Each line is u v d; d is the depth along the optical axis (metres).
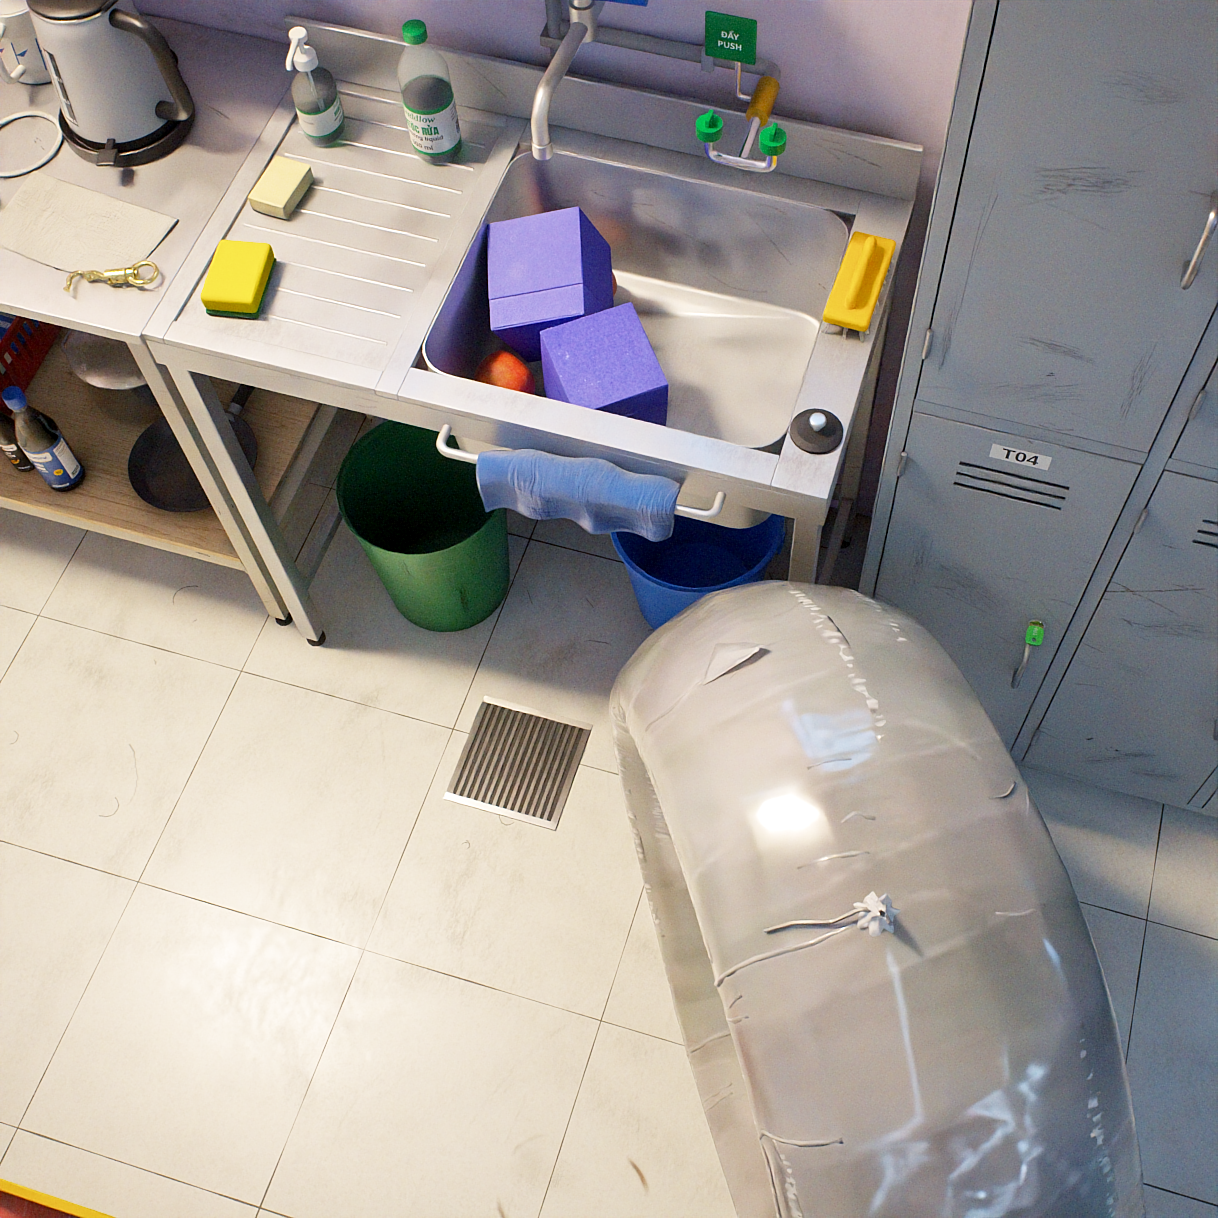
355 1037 2.276
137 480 2.489
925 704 1.480
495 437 1.829
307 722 2.533
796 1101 1.344
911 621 1.653
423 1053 2.263
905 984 1.322
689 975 2.146
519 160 2.009
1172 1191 2.161
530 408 1.799
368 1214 2.153
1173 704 2.088
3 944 2.350
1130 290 1.437
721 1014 2.123
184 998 2.306
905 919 1.338
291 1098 2.232
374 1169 2.183
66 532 2.722
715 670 1.556
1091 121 1.281
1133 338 1.492
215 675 2.578
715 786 1.453
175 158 2.006
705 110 1.928
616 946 2.342
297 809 2.457
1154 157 1.294
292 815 2.452
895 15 1.786
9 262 1.917
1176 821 2.437
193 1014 2.294
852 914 1.331
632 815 2.089
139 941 2.350
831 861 1.364
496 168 1.993
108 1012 2.297
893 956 1.327
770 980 1.359
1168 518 1.728
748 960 1.371
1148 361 1.514
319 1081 2.244
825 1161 1.337
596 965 2.327
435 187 1.983
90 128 1.958
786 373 2.074
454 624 2.583
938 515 1.859
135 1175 2.181
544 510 1.830
